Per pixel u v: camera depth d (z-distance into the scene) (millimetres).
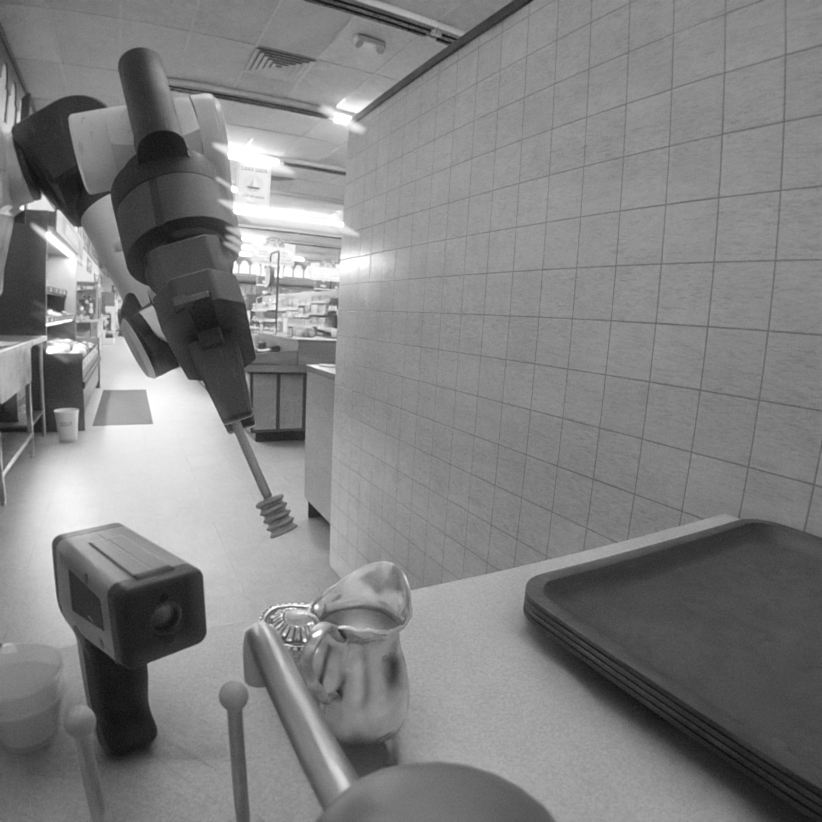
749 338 798
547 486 1219
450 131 1524
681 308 905
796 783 240
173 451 4300
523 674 394
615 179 1015
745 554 587
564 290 1155
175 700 331
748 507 804
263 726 318
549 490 1213
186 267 336
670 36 873
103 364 10384
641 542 671
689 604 468
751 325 794
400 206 1806
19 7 3571
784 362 749
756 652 388
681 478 915
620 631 422
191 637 228
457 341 1526
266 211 12837
